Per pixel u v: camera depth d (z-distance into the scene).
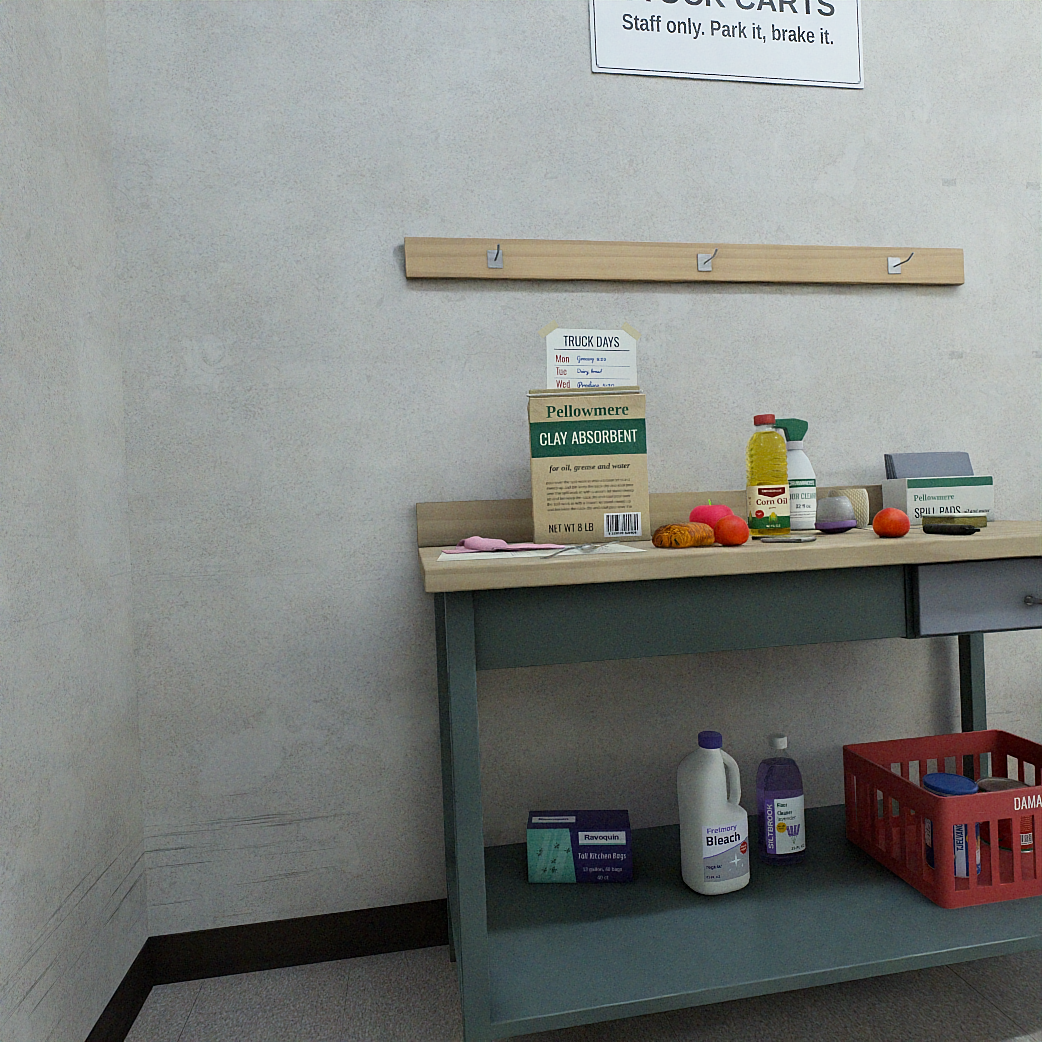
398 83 1.588
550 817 1.471
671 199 1.694
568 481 1.446
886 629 1.159
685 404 1.700
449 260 1.586
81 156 1.346
